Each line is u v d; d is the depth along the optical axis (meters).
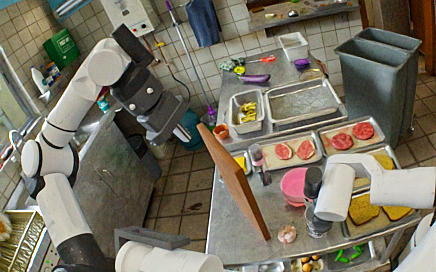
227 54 2.309
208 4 1.937
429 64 2.038
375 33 1.551
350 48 1.534
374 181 0.365
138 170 2.122
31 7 1.760
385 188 0.345
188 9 1.946
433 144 1.506
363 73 1.352
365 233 0.591
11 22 1.528
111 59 0.391
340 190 0.409
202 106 2.698
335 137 0.927
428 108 1.788
